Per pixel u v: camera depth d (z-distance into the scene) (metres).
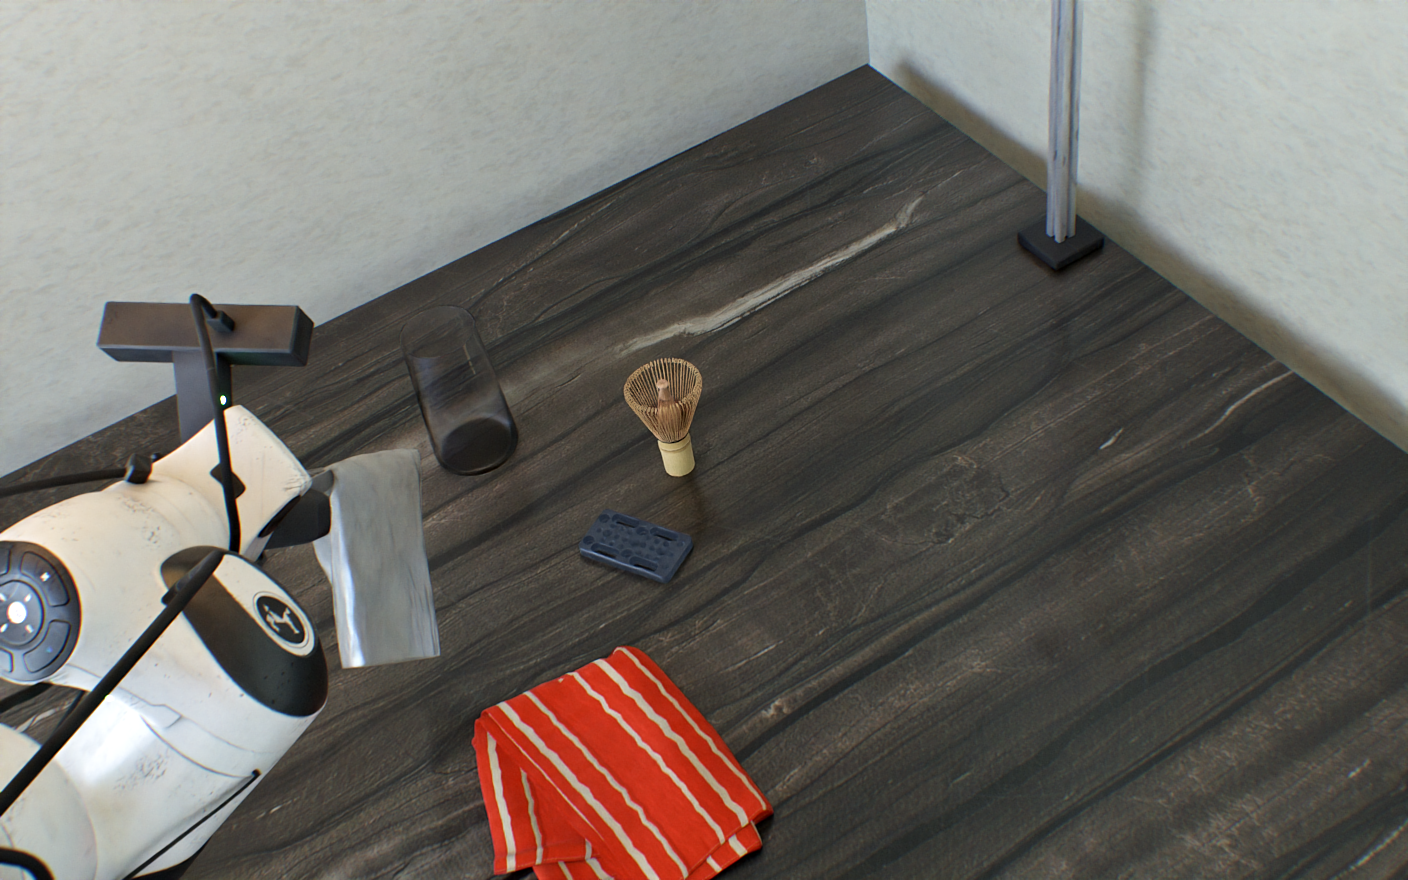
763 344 1.532
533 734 1.246
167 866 0.843
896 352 1.496
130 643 0.779
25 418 1.627
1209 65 1.389
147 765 0.805
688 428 1.392
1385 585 1.236
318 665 0.835
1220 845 1.111
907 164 1.688
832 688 1.250
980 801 1.163
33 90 1.434
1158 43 1.435
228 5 1.479
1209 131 1.431
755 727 1.236
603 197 1.730
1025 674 1.231
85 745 0.820
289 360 0.940
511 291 1.645
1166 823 1.129
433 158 1.692
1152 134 1.506
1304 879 1.085
